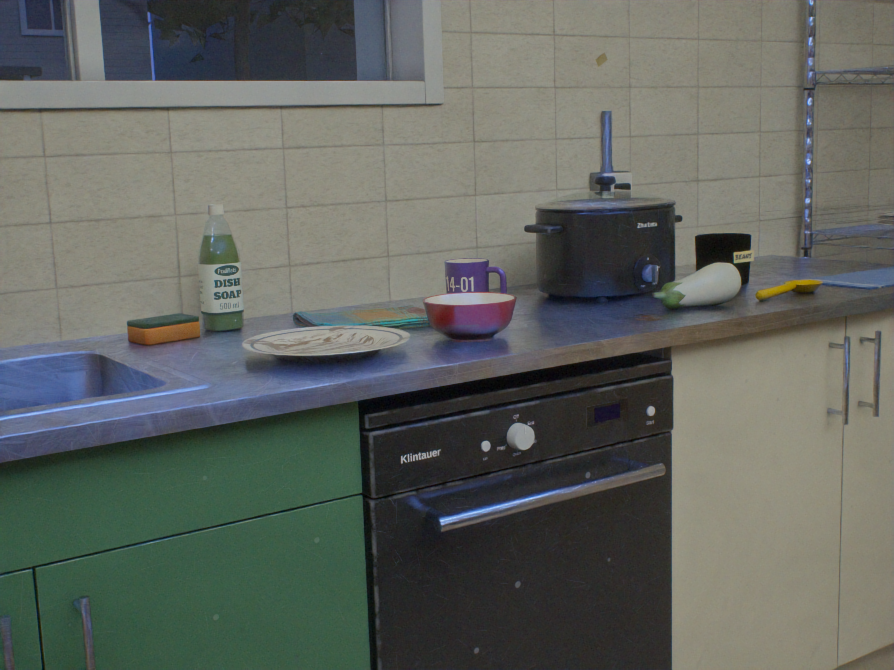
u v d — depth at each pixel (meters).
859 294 2.220
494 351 1.750
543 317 2.065
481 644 1.793
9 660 1.353
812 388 2.189
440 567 1.731
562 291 2.235
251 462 1.547
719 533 2.090
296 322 2.059
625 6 2.605
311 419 1.591
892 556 2.401
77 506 1.422
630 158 2.670
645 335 1.872
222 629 1.553
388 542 1.673
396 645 1.702
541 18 2.478
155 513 1.480
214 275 1.997
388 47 2.403
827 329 2.193
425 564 1.714
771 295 2.184
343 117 2.240
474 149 2.423
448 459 1.710
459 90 2.382
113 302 2.030
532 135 2.502
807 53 2.907
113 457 1.440
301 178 2.205
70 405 1.456
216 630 1.548
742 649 2.165
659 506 1.978
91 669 1.411
